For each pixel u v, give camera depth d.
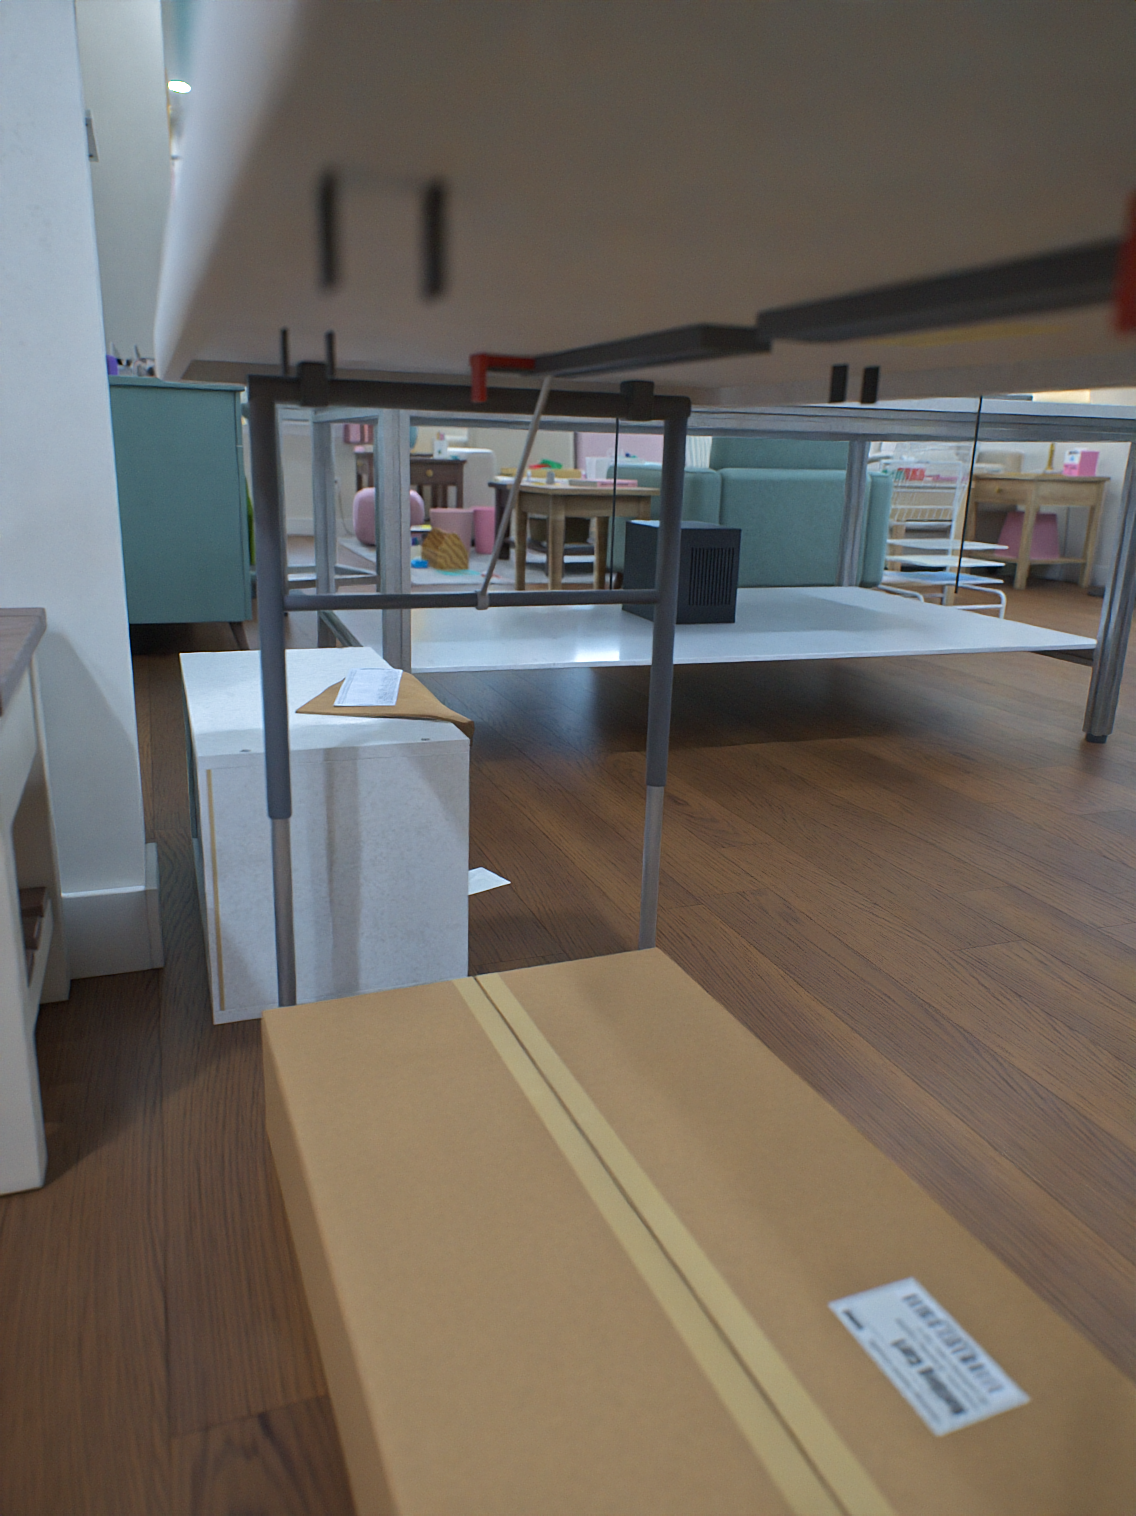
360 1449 0.661
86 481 1.216
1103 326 0.581
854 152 0.261
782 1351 0.657
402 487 1.945
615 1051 0.975
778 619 2.833
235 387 3.084
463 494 6.435
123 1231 0.923
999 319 0.456
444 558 5.786
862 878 1.740
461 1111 0.881
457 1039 0.987
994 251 0.379
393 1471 0.574
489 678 3.154
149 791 2.061
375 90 0.162
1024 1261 0.921
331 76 0.152
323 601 1.081
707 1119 0.880
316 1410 0.759
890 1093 1.155
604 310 0.567
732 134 0.249
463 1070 0.939
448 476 6.381
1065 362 0.760
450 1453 0.585
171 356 0.696
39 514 1.209
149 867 1.410
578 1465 0.580
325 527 3.027
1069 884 1.743
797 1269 0.723
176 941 1.452
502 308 0.572
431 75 0.215
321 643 3.098
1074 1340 0.673
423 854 1.283
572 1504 0.559
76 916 1.324
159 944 1.368
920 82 0.211
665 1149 0.841
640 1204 0.779
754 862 1.794
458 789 1.277
